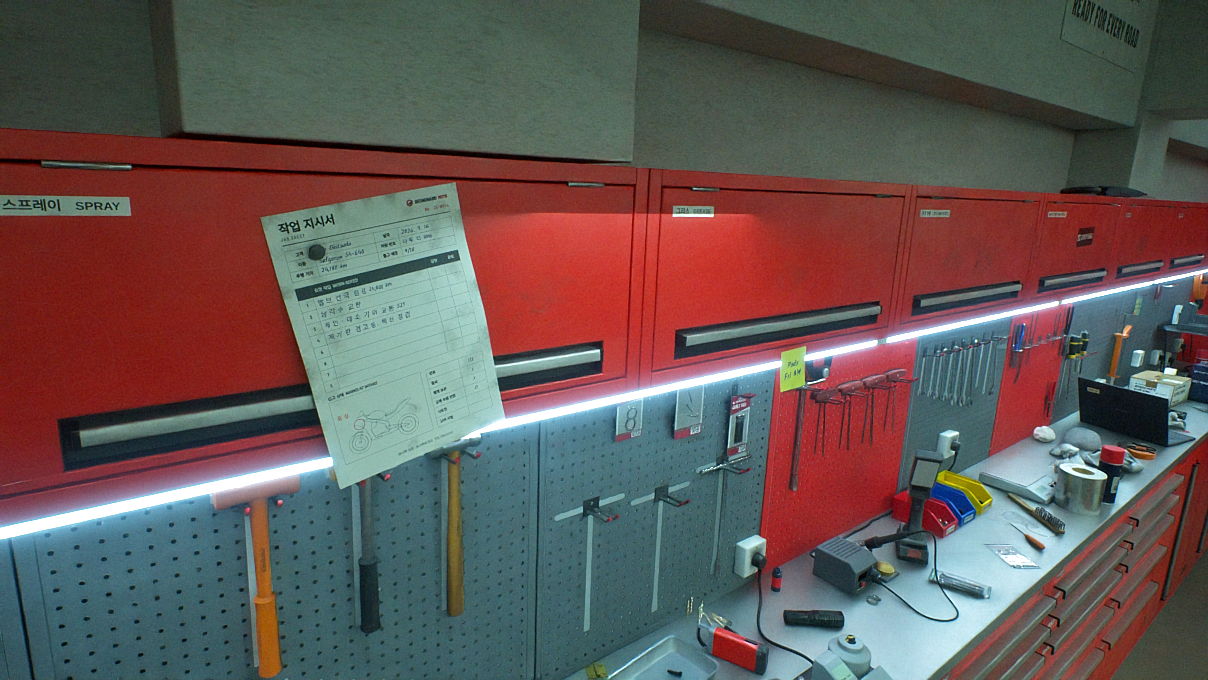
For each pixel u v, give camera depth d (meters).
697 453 1.525
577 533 1.337
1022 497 2.324
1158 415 2.824
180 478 0.630
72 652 0.834
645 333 0.976
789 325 1.178
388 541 1.078
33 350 0.545
